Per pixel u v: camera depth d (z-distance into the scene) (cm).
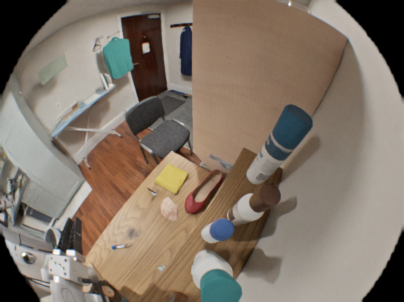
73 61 72.3
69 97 101.3
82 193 139.0
